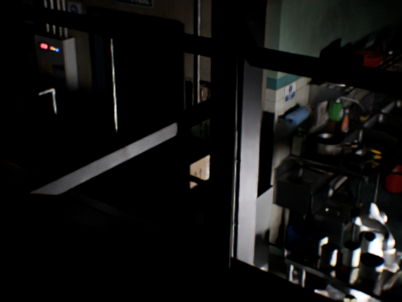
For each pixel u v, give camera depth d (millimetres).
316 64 1910
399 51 6236
